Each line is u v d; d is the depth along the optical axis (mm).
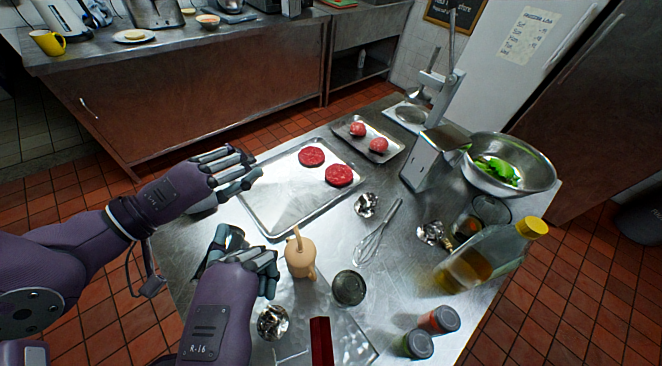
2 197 1616
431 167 634
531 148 757
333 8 2055
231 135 2210
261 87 1978
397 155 850
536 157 749
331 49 2151
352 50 3148
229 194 334
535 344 1281
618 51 1162
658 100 1143
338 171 749
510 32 1542
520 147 781
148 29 1392
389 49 2937
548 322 1358
